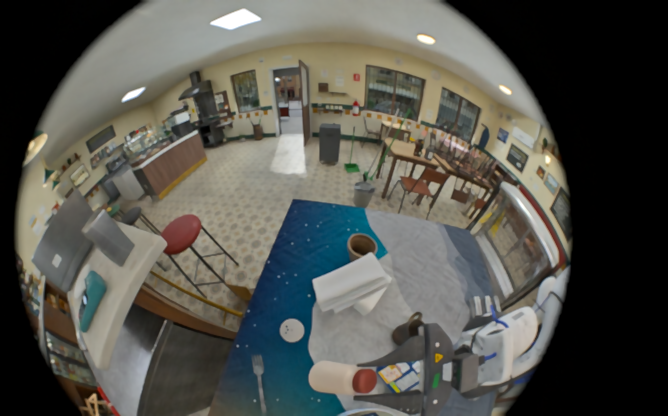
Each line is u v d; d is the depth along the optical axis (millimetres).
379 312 477
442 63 1139
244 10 585
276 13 788
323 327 470
